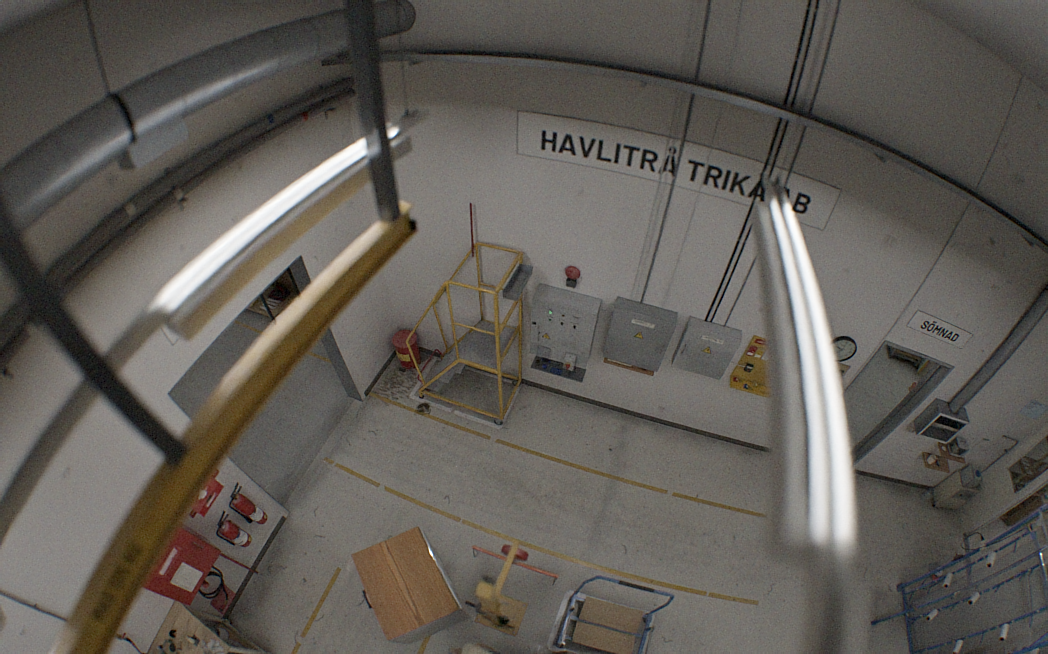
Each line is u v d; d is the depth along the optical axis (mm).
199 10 1540
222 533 2755
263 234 1449
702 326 3478
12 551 944
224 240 1346
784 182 2459
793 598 3224
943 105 1544
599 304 3748
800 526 736
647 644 2819
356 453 4390
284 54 1651
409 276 4512
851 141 1882
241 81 1504
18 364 1110
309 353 5360
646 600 3379
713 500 4075
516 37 2428
